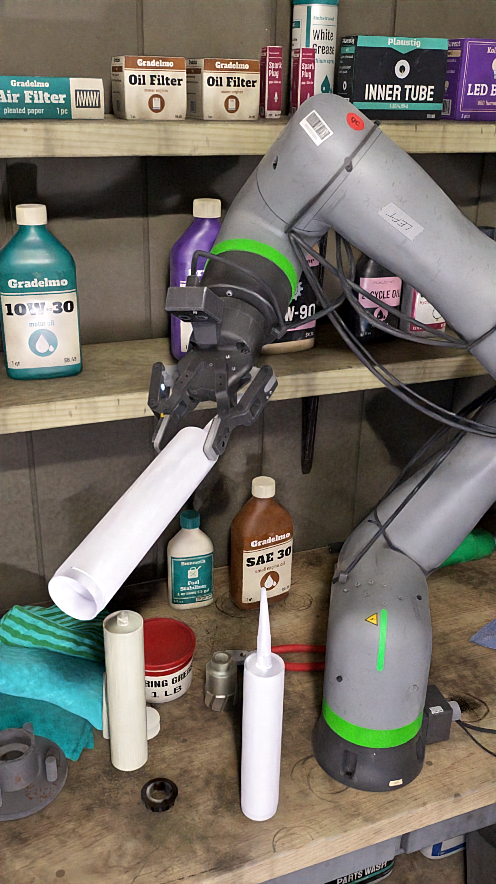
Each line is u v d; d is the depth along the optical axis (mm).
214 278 848
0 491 1335
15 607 1218
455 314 849
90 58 1139
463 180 1432
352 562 1104
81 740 1110
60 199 1196
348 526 1638
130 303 1295
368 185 796
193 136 1000
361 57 1136
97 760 1106
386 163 797
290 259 878
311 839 998
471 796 1074
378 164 794
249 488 1514
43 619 1235
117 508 702
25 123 926
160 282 1300
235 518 1383
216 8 1175
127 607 1427
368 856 1135
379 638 992
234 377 814
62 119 1002
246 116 1085
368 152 793
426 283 841
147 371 1180
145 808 1035
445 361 1274
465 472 1107
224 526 1526
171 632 1247
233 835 1001
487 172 1444
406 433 1601
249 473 1502
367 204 802
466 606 1451
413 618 1012
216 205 1150
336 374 1209
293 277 883
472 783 1084
